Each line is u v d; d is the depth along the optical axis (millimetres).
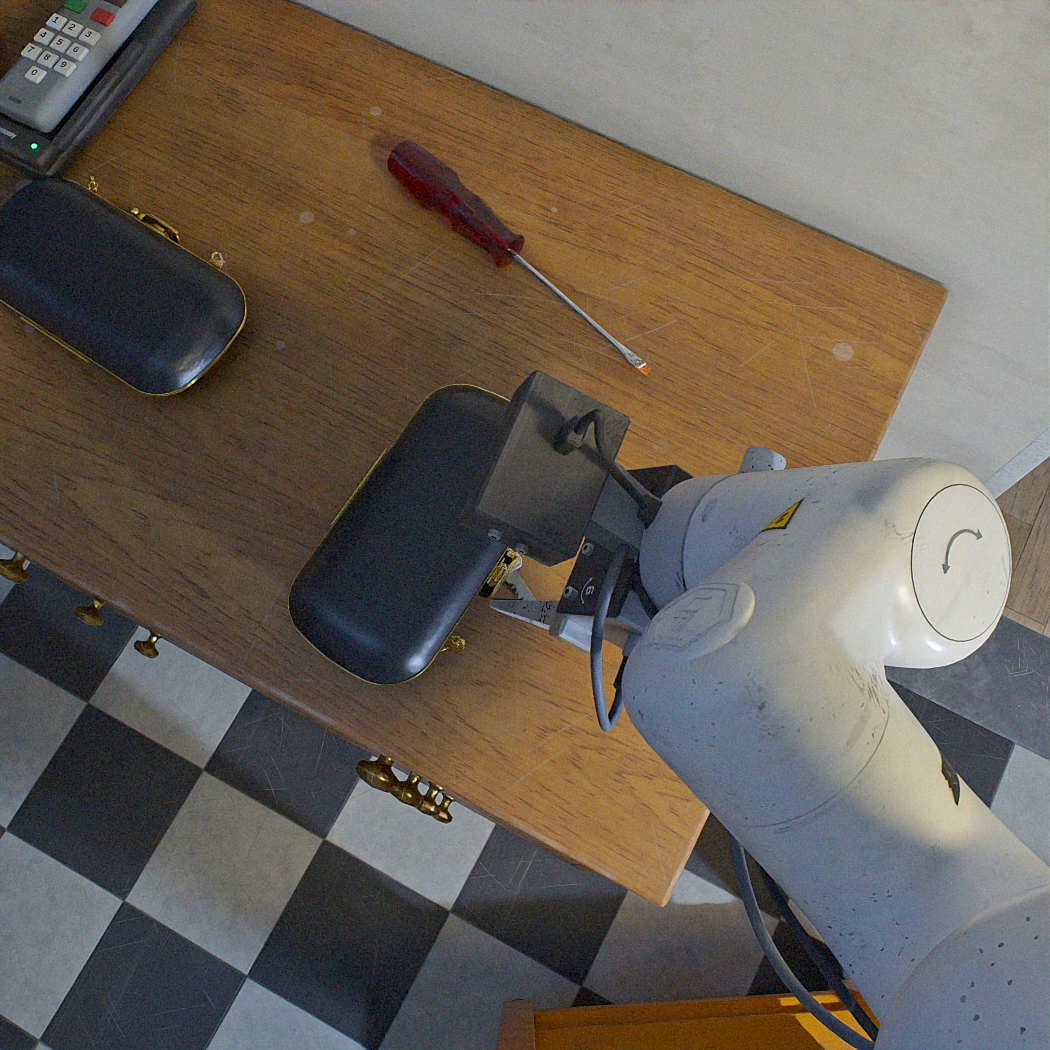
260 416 695
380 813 1468
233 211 743
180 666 1532
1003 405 814
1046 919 202
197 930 1421
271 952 1412
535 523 417
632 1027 1245
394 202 745
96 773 1485
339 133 764
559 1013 1260
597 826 614
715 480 438
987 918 210
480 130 764
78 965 1407
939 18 547
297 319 717
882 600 338
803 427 691
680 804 618
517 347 710
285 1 802
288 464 684
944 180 644
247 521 672
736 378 702
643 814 616
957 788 354
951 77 575
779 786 320
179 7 776
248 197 747
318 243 735
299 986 1399
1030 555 1581
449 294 722
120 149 760
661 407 696
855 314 717
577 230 738
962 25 544
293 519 673
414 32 768
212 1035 1382
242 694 1519
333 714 635
